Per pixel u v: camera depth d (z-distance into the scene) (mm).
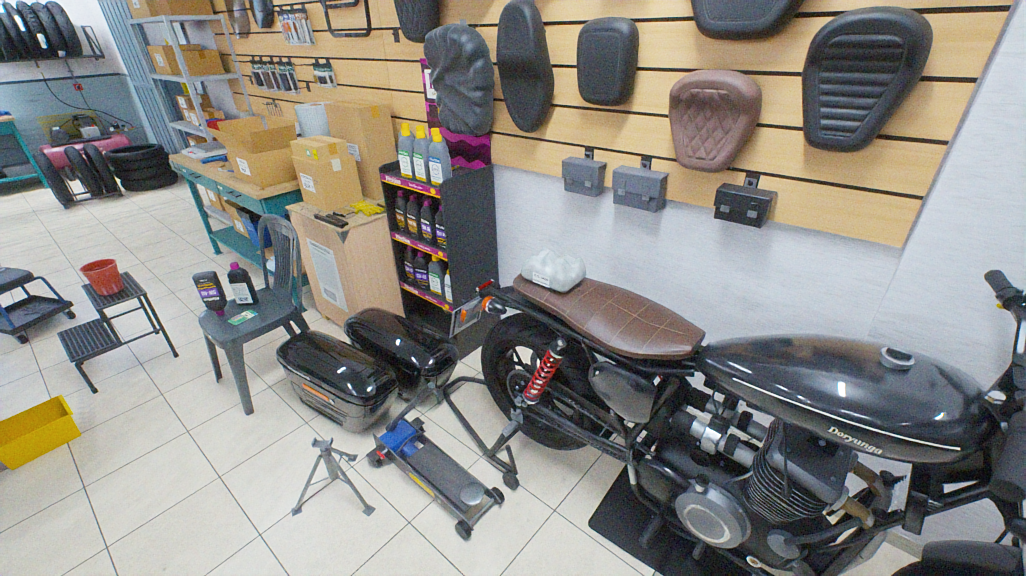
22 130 5945
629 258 2033
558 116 1947
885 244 1395
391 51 2472
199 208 3780
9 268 2961
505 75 1924
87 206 5248
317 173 2471
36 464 2086
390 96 2634
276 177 2785
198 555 1697
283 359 2183
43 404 2240
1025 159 1057
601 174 1879
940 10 1124
